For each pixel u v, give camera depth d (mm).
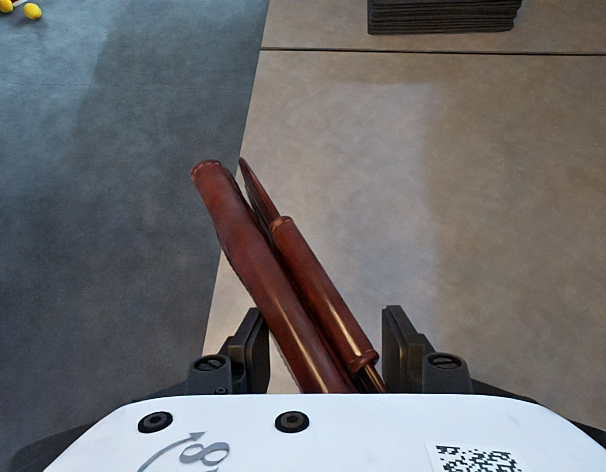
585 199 442
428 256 433
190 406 78
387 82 527
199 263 1308
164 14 1772
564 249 423
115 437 68
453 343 397
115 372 1197
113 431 70
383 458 58
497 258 426
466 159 474
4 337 1268
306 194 474
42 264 1354
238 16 1728
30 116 1610
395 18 532
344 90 528
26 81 1686
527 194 451
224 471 56
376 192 467
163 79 1626
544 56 522
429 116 501
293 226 161
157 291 1283
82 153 1518
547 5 555
